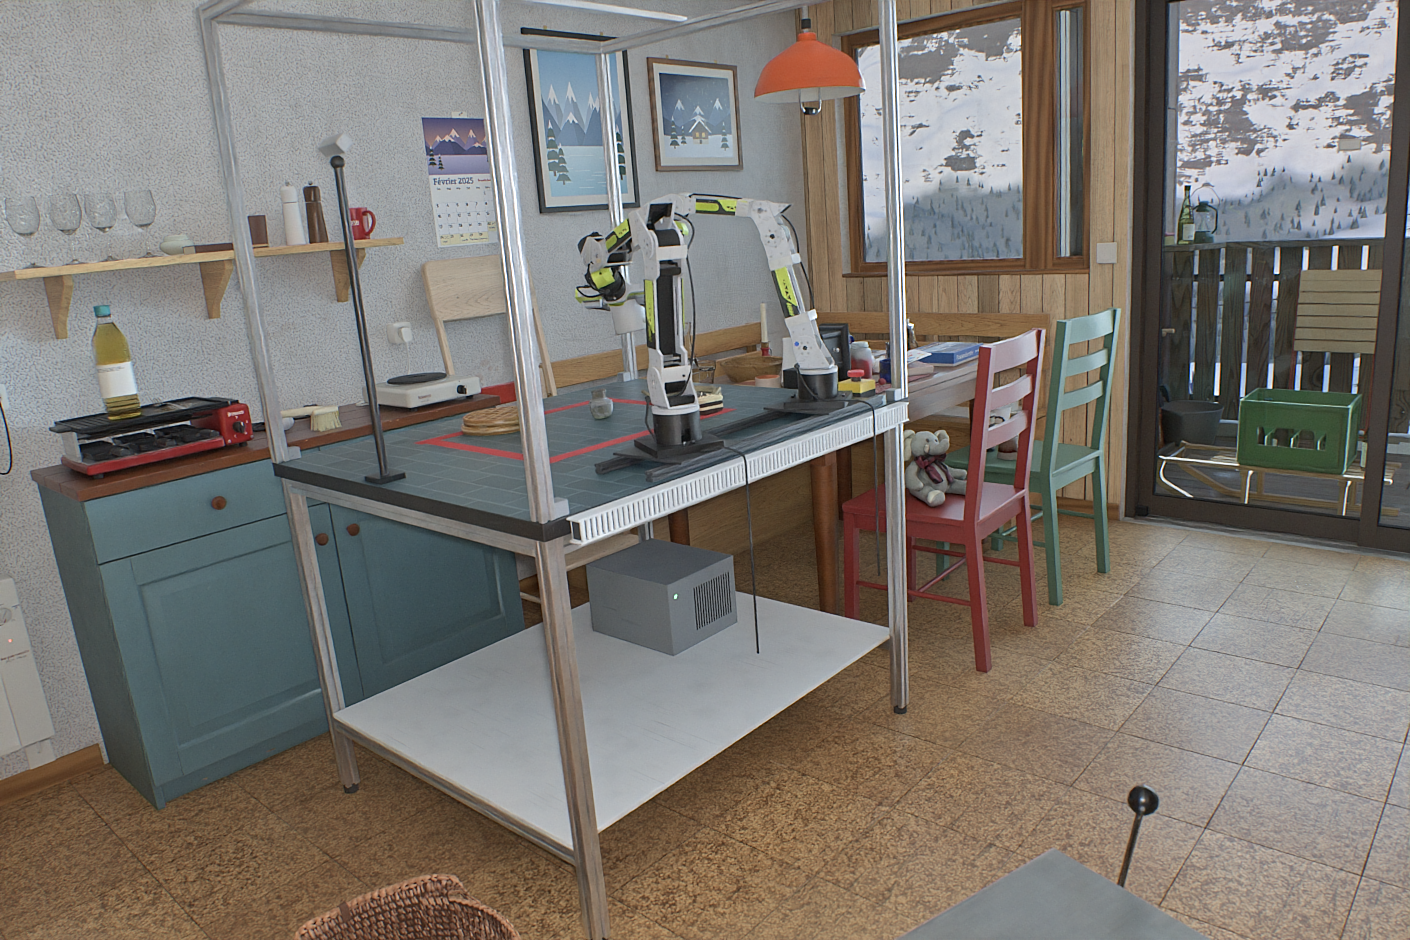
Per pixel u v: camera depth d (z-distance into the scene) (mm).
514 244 1490
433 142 3197
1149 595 3274
